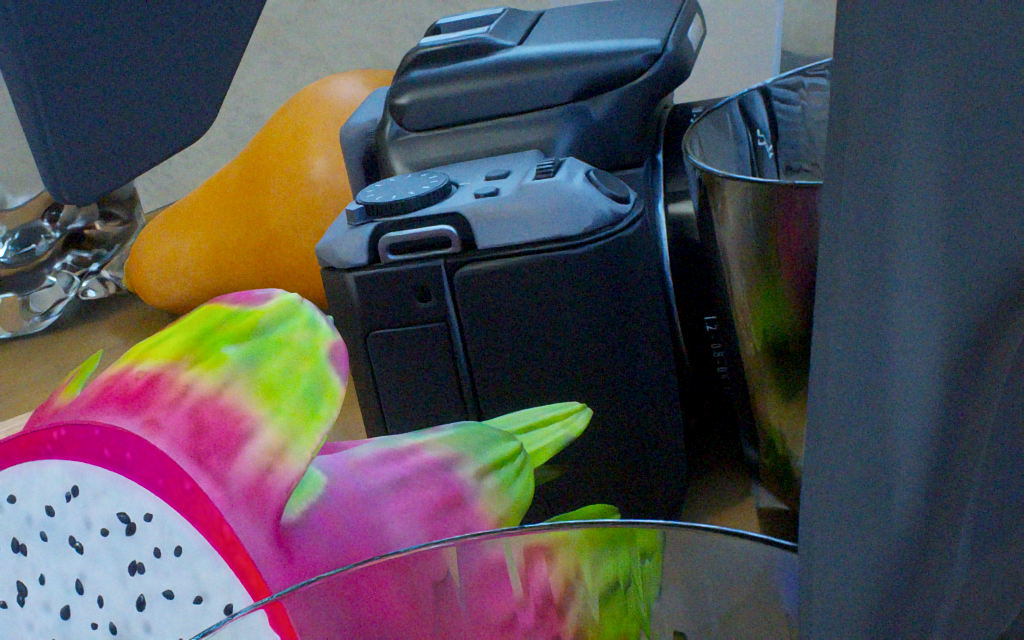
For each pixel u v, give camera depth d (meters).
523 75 0.431
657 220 0.432
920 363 0.077
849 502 0.085
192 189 0.980
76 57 0.133
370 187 0.423
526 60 0.432
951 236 0.072
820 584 0.089
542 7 0.727
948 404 0.077
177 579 0.273
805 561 0.090
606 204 0.397
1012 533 0.091
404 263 0.407
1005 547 0.092
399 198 0.410
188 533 0.270
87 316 0.652
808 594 0.091
